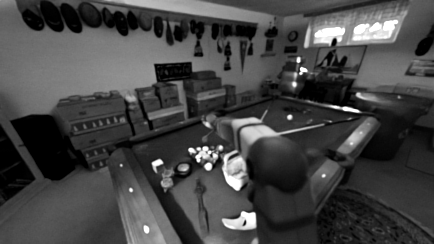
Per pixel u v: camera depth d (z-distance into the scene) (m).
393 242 1.382
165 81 2.859
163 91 2.525
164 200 0.879
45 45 1.892
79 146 2.026
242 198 0.881
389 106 2.052
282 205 0.235
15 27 1.739
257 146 0.265
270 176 0.235
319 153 1.252
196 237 0.704
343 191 1.842
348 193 1.818
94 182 2.044
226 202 0.860
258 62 4.361
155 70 2.697
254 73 4.392
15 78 1.832
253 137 0.299
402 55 3.101
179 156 1.243
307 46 4.389
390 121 2.098
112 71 2.346
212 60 3.388
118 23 2.154
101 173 2.191
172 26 2.686
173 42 2.728
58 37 1.935
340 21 3.638
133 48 2.426
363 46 3.441
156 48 2.626
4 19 1.688
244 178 0.897
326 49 3.927
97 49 2.176
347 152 1.192
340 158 1.187
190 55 3.038
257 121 0.365
